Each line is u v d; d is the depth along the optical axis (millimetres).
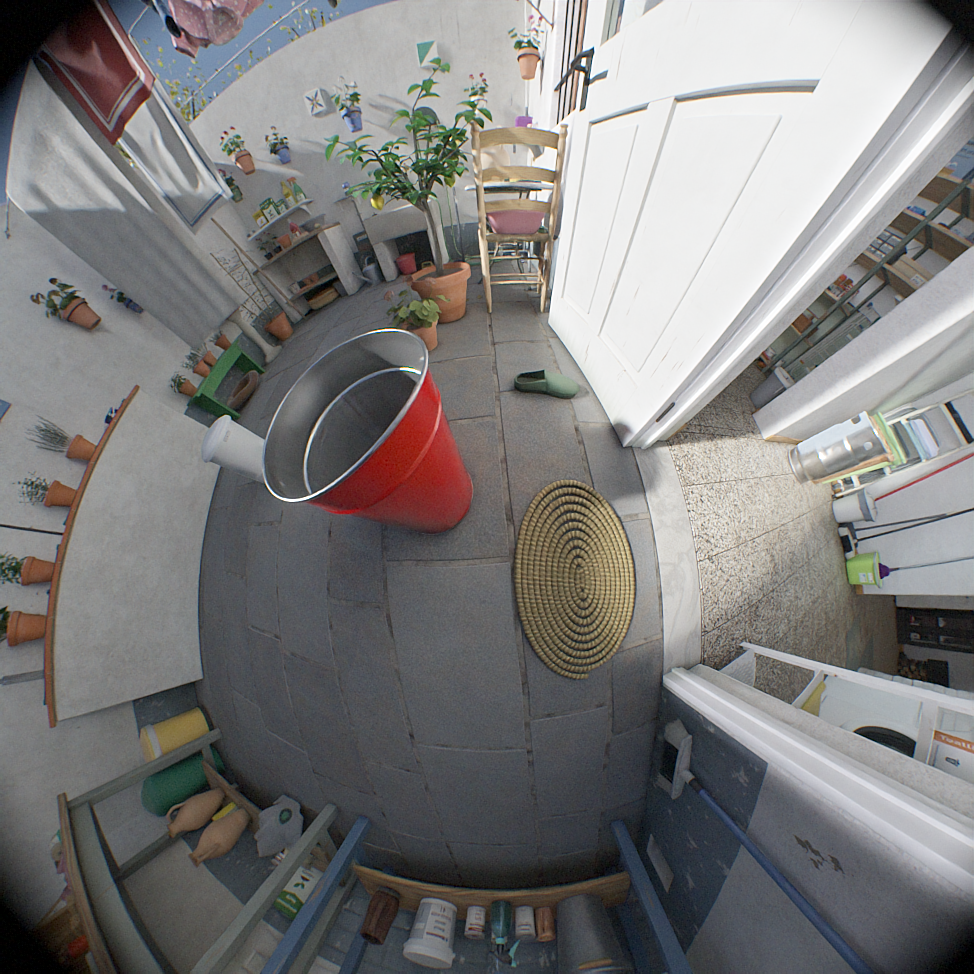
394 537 628
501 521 638
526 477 677
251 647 450
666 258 220
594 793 302
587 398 773
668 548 594
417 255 1393
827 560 466
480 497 660
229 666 385
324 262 1067
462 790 329
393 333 252
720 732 178
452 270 754
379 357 304
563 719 440
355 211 709
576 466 686
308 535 628
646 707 424
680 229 149
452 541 623
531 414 749
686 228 138
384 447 197
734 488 650
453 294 795
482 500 657
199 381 551
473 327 944
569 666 493
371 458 190
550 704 461
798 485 643
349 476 175
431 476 328
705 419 760
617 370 584
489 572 595
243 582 547
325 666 478
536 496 649
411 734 416
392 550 615
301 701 406
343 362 280
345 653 500
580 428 730
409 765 361
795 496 622
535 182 409
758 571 529
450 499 461
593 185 211
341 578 584
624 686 462
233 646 431
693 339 276
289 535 626
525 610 552
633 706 432
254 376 937
